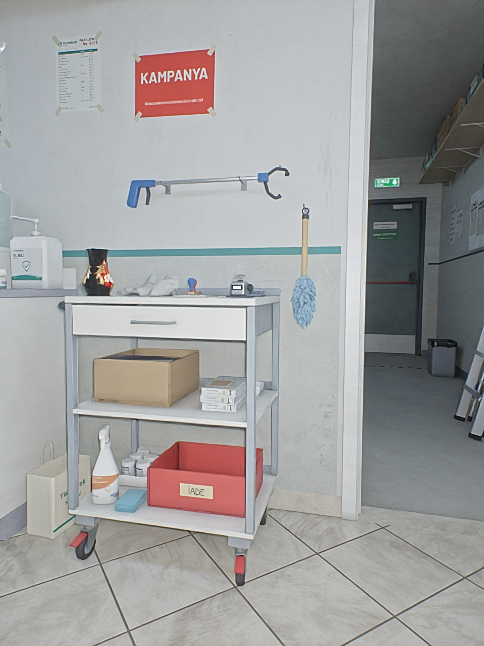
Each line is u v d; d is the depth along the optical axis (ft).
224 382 4.808
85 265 6.242
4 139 6.420
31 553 4.840
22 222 6.444
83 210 6.195
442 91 12.674
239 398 4.658
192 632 3.744
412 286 19.346
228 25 5.542
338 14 5.224
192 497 4.599
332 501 5.605
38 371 5.507
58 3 6.079
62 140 6.202
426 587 4.331
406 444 8.249
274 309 5.373
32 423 5.430
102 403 4.798
